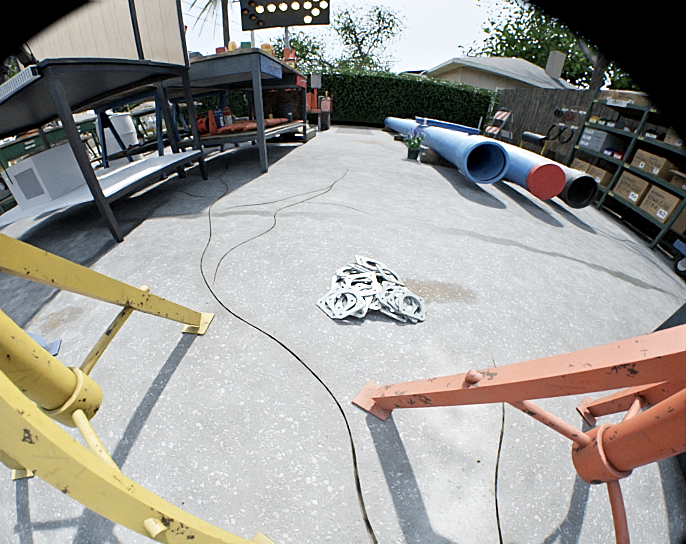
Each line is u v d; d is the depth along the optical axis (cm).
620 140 138.3
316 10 204.7
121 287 31.6
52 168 81.0
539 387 20.4
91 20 49.6
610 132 149.4
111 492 15.5
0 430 10.5
